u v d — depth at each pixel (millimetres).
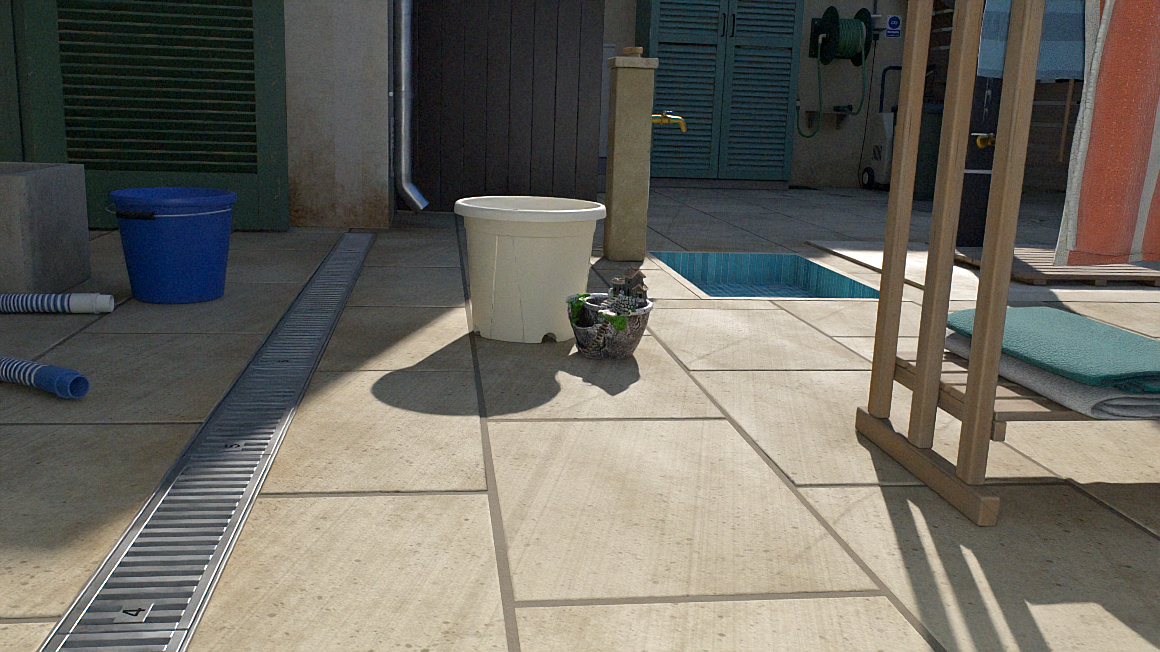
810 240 3941
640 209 3277
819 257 3581
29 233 2282
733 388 1851
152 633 946
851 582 1102
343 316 2344
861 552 1179
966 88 1319
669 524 1239
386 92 3844
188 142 3583
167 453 1419
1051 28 1467
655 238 3928
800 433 1605
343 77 3812
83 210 2624
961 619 1030
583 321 2126
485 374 1891
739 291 3440
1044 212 5688
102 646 935
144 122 3544
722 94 6390
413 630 969
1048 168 7289
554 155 4423
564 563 1124
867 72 6964
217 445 1467
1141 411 1248
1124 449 1588
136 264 2380
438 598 1034
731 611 1029
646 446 1522
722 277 3613
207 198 2360
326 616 990
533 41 4323
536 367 1953
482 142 4414
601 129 6100
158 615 979
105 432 1497
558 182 4448
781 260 3629
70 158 3546
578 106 4379
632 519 1250
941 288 1375
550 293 2120
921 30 1437
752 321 2446
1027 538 1235
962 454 1300
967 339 1554
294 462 1399
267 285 2679
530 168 4438
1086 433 1663
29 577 1044
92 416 1565
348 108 3838
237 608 1000
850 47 6581
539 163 4431
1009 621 1029
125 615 975
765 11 6303
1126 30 1185
